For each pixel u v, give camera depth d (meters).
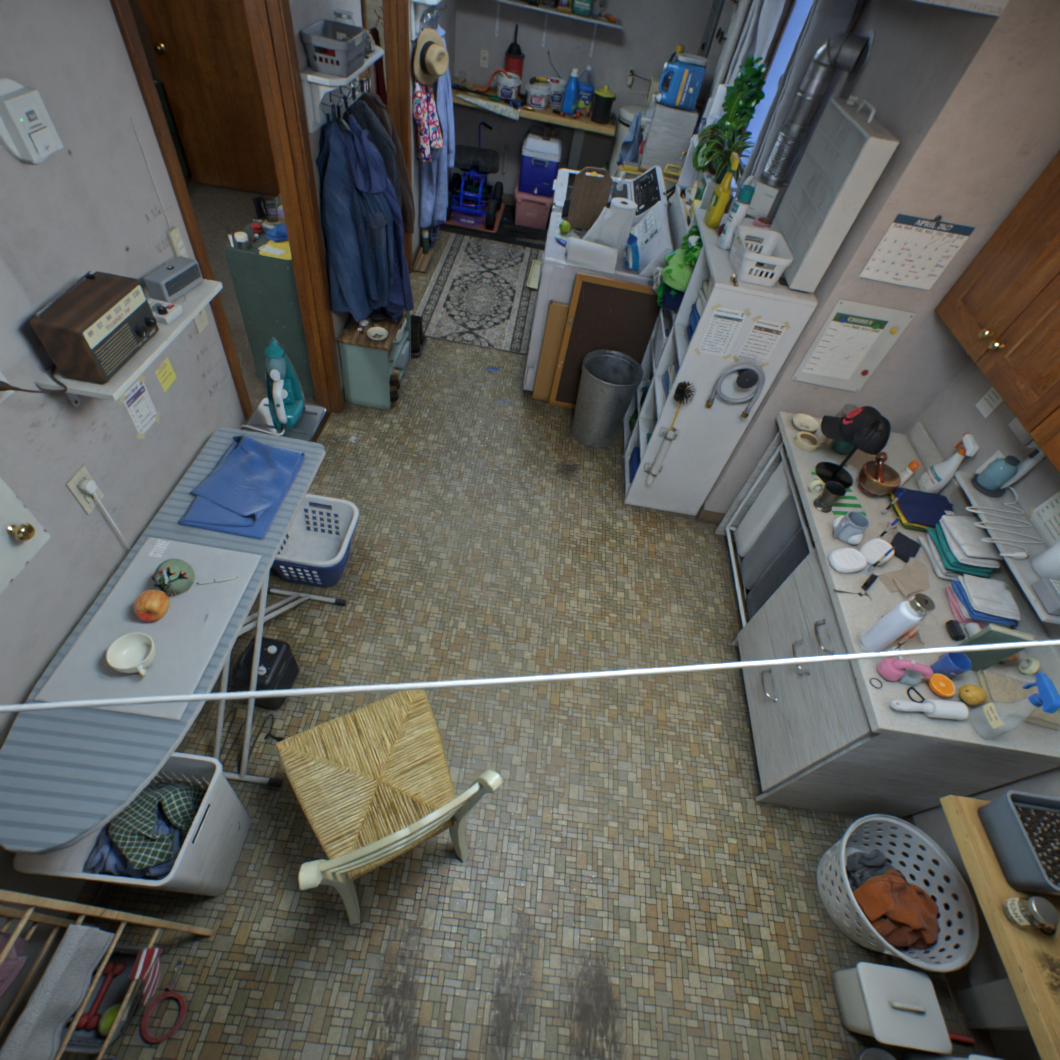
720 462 2.944
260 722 2.194
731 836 2.177
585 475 3.356
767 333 2.370
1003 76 1.667
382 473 3.130
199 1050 1.611
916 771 1.857
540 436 3.522
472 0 4.641
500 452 3.376
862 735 1.708
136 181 1.445
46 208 1.208
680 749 2.371
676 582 2.941
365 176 2.567
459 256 4.892
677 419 2.760
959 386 2.359
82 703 0.413
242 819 1.866
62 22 1.190
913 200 1.916
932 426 2.471
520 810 2.129
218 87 4.514
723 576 3.013
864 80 2.216
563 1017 1.764
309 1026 1.670
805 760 1.966
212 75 4.457
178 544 1.604
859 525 2.064
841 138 2.036
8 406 1.191
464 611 2.647
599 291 3.117
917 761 1.791
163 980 1.690
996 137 1.772
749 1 3.766
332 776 1.692
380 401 3.430
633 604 2.813
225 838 1.738
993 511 1.946
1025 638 1.621
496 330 4.218
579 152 5.054
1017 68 1.652
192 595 1.511
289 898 1.854
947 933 1.920
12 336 1.175
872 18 2.248
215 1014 1.659
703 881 2.063
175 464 1.810
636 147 4.414
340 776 1.697
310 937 1.798
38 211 1.191
